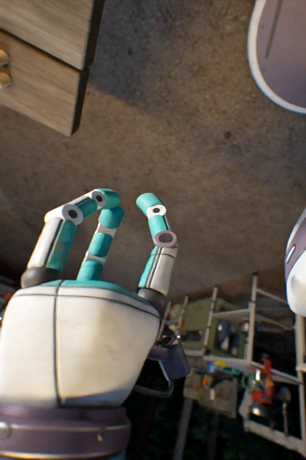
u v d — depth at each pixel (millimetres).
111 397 92
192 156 1319
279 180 1290
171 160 1385
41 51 364
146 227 2088
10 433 74
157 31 890
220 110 1067
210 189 1490
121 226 2198
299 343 1399
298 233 222
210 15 811
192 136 1216
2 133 1598
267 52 667
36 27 330
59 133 1454
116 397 94
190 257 2326
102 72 1074
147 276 131
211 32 848
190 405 6141
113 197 170
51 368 86
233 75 940
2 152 1772
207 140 1211
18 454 71
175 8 822
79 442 76
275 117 1027
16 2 312
